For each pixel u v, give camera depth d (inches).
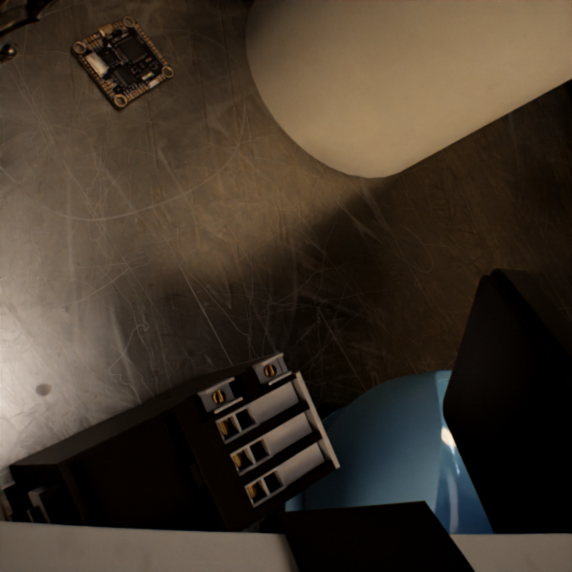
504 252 16.53
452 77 10.89
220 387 8.89
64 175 11.06
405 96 11.61
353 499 9.79
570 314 17.48
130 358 11.01
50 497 7.25
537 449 3.55
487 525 12.91
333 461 9.33
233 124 13.08
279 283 12.84
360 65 11.52
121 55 12.01
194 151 12.49
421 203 15.32
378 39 10.95
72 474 7.37
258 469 8.67
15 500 8.91
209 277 12.10
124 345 11.00
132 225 11.53
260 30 13.19
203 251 12.14
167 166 12.13
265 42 13.03
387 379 13.71
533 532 3.57
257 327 12.39
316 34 11.83
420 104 11.68
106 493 7.92
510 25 9.59
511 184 17.30
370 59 11.32
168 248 11.80
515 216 17.09
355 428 10.59
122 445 8.17
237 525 8.32
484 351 4.32
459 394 4.66
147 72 12.23
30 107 10.98
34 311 10.34
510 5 9.31
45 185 10.86
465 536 2.08
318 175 13.91
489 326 4.28
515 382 3.87
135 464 8.20
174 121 12.40
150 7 12.66
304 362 12.76
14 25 8.73
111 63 11.84
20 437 9.82
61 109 11.27
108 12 12.15
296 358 12.68
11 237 10.39
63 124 11.24
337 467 9.35
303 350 12.80
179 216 12.04
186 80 12.73
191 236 12.08
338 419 11.31
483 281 4.42
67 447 8.62
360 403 11.19
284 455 8.93
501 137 17.53
